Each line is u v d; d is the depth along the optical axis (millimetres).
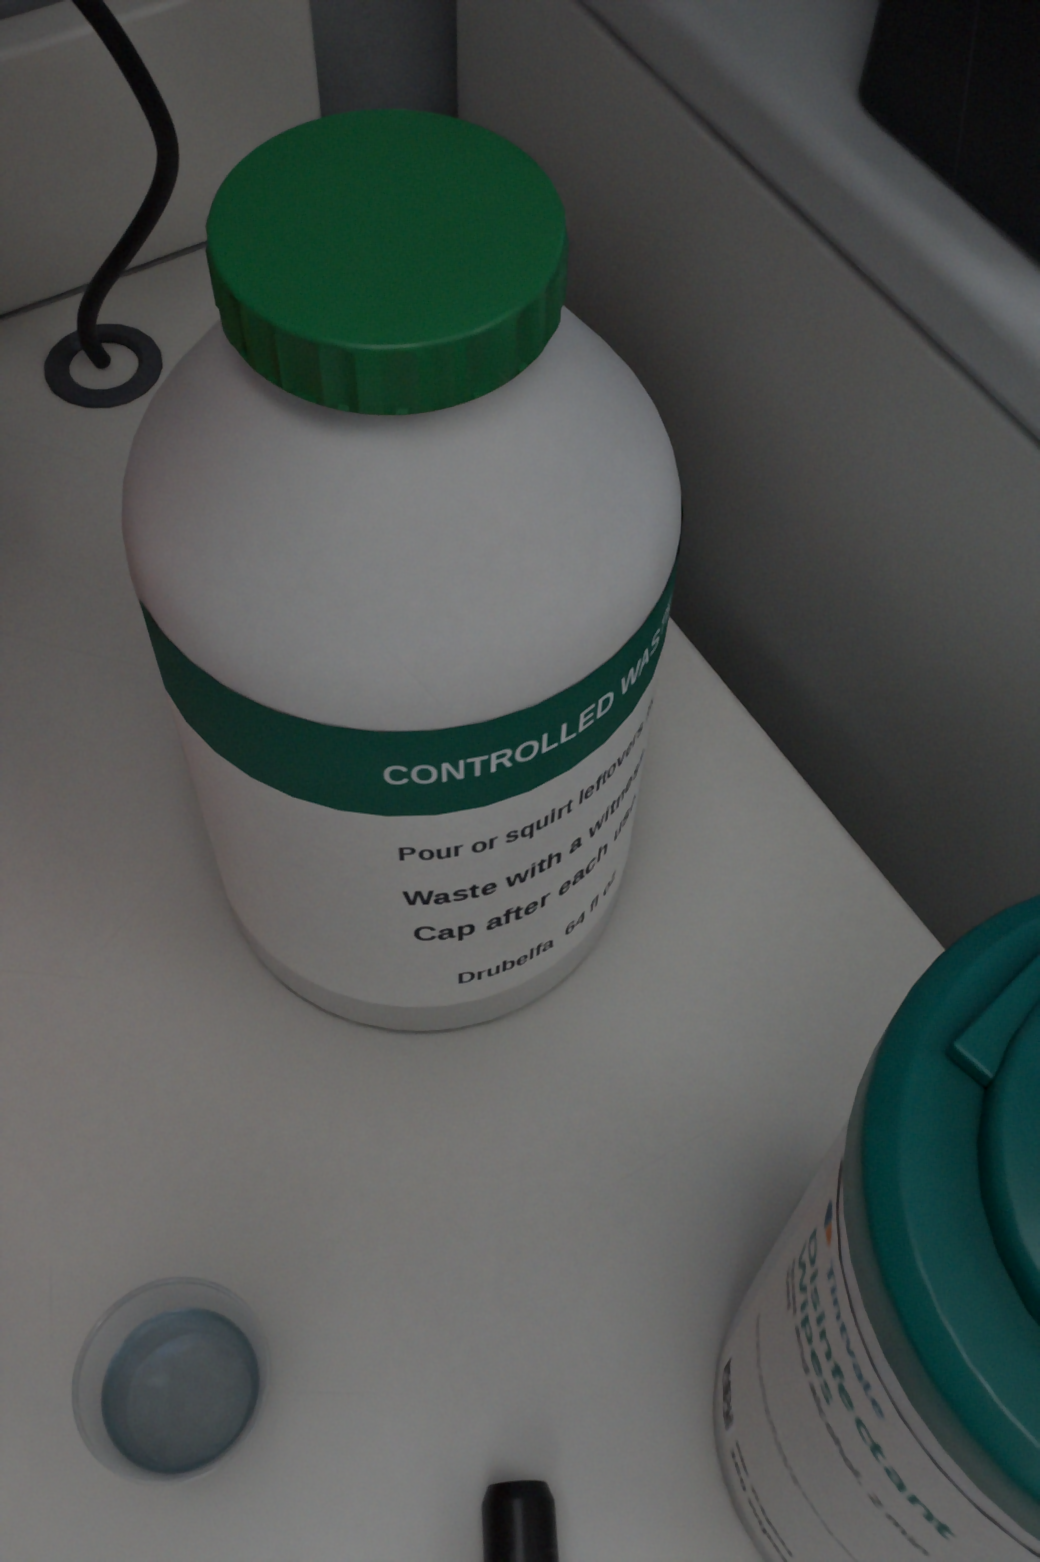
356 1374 402
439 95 672
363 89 649
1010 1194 222
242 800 360
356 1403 398
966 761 527
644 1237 422
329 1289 412
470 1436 394
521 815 352
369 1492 387
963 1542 251
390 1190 427
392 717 309
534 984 442
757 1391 332
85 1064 444
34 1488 386
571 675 317
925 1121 234
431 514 293
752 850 485
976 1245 225
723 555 612
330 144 292
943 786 546
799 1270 288
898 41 427
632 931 470
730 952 467
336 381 273
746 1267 418
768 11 479
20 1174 427
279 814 353
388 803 336
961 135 422
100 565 539
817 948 468
